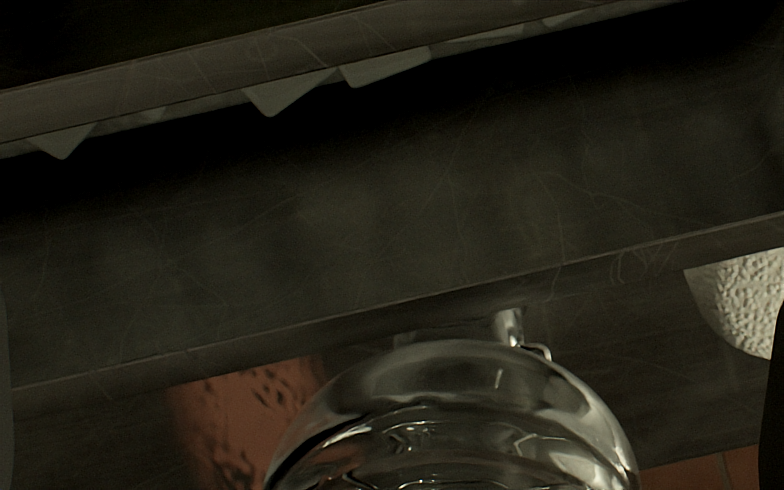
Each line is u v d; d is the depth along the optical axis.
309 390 0.430
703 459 1.654
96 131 0.350
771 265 0.365
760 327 0.375
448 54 0.350
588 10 0.347
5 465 0.125
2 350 0.123
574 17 0.347
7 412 0.125
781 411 0.132
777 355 0.134
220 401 0.429
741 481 1.679
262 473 0.445
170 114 0.350
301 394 0.430
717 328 0.380
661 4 0.349
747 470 1.670
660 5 0.349
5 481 0.125
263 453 0.441
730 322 0.375
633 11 0.349
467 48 0.349
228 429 0.434
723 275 0.365
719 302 0.371
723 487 1.681
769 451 0.136
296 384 0.428
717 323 0.378
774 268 0.365
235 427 0.434
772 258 0.364
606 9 0.347
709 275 0.368
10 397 0.126
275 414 0.433
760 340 0.377
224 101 0.350
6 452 0.125
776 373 0.134
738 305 0.370
